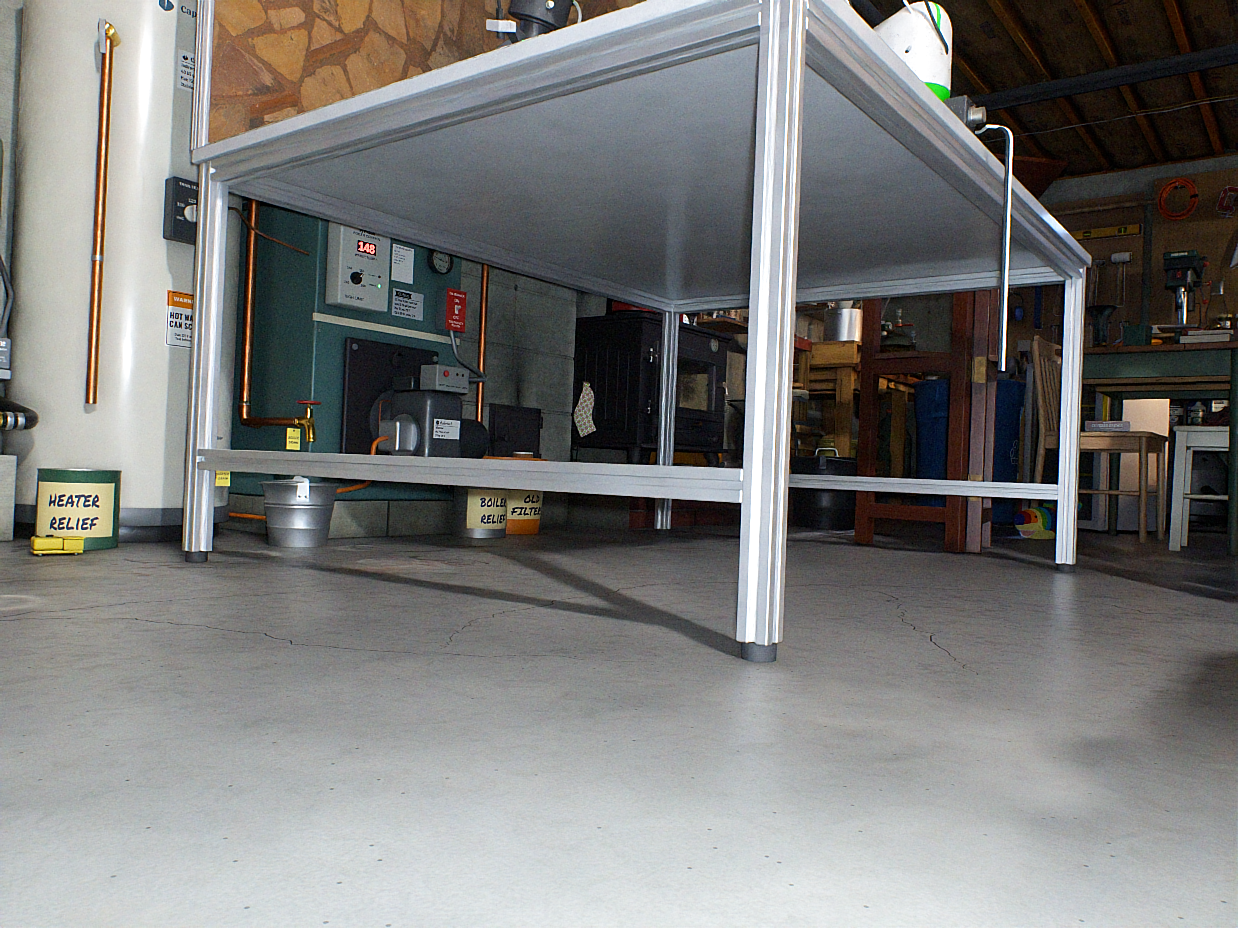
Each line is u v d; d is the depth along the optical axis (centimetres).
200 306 181.8
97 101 209.6
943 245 224.0
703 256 245.6
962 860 53.1
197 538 181.3
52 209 209.5
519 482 129.7
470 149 169.2
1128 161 588.9
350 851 50.9
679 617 137.2
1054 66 466.7
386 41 220.4
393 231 217.2
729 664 104.9
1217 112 519.3
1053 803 63.3
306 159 166.7
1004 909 47.2
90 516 195.3
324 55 207.0
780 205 106.9
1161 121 530.5
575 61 127.2
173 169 216.8
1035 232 197.4
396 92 146.9
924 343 670.8
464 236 234.5
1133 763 73.3
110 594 137.0
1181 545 372.5
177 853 49.8
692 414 386.1
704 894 47.5
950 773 68.9
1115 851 55.3
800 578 196.2
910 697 92.5
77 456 208.5
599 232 225.0
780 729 78.9
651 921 44.4
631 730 76.8
